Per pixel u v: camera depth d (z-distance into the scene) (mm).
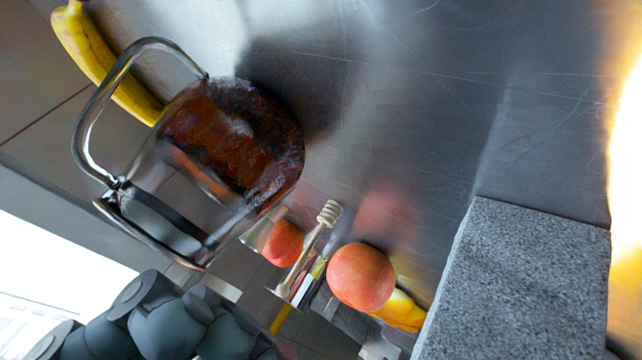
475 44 95
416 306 431
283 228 436
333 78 145
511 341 109
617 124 90
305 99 172
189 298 69
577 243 123
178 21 181
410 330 450
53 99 421
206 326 72
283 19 132
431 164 156
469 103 113
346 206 275
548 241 127
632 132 90
